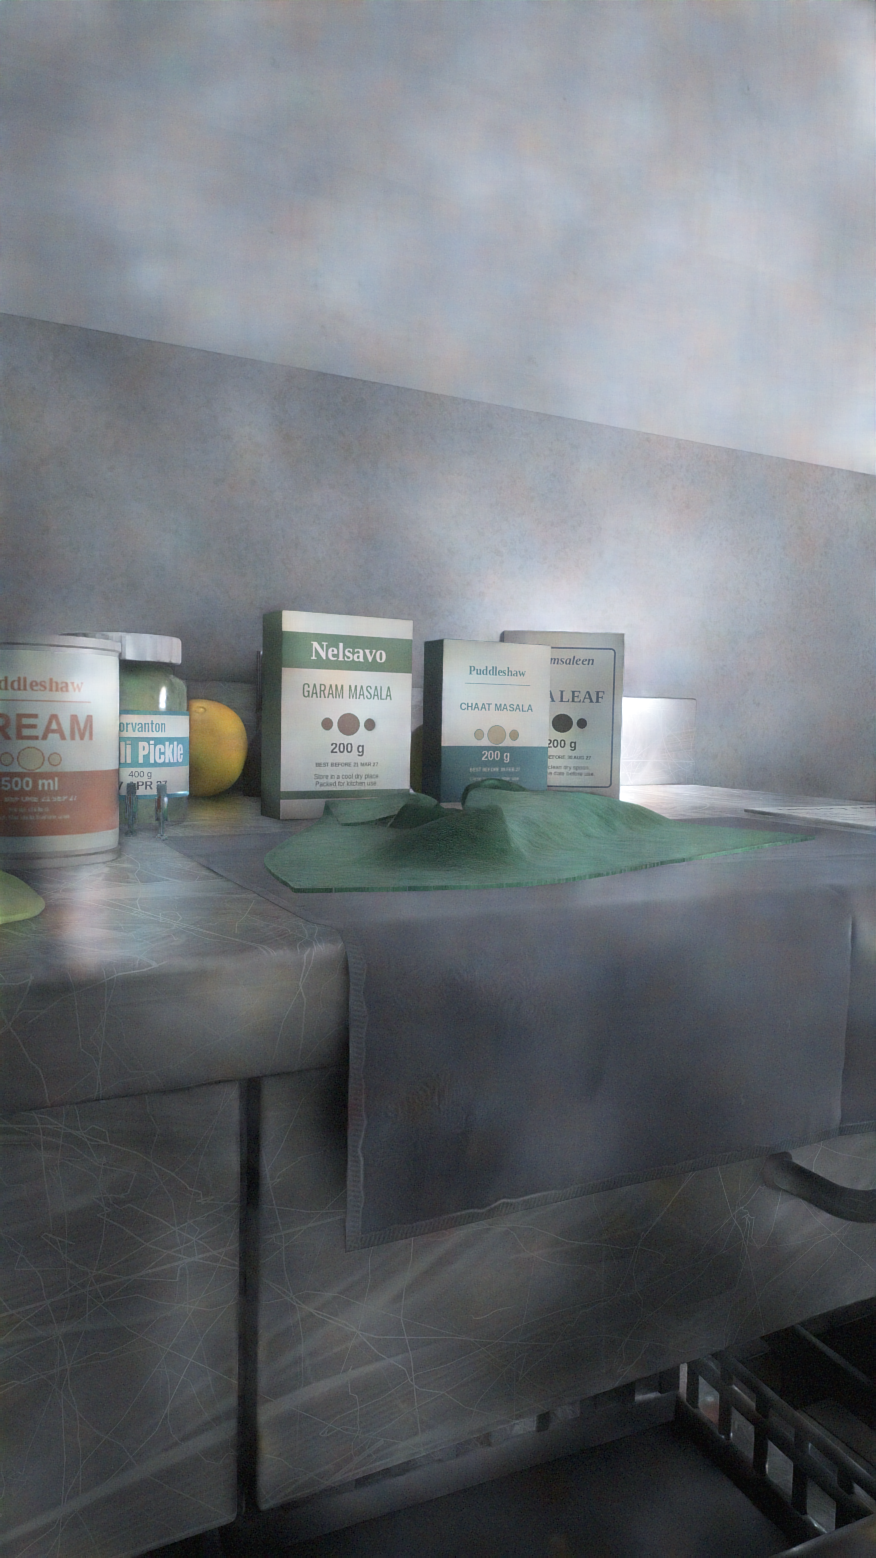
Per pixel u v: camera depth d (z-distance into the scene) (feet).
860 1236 1.486
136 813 1.880
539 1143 1.124
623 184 3.656
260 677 2.975
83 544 2.888
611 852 1.718
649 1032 1.186
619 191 3.650
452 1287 1.168
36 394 2.808
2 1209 0.938
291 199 3.105
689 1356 1.343
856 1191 1.294
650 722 3.740
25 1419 0.959
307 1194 1.077
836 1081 1.347
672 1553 2.737
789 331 4.063
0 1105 0.883
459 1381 1.180
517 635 2.854
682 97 3.751
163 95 2.915
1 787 1.450
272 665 2.236
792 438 4.106
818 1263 1.448
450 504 3.414
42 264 2.797
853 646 4.335
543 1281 1.227
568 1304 1.246
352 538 3.261
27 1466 0.962
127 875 1.427
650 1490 2.961
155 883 1.364
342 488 3.235
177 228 2.956
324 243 3.161
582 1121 1.150
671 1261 1.320
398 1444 1.147
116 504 2.923
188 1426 1.033
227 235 3.023
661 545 3.831
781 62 3.958
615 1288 1.279
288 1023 0.999
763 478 4.044
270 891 1.300
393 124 3.241
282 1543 2.722
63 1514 0.981
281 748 2.205
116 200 2.875
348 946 1.023
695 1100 1.225
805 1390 4.477
